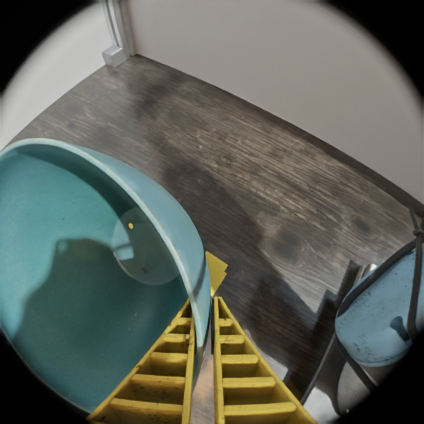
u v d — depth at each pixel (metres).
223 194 0.363
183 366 0.078
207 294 0.103
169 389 0.068
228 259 0.321
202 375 0.260
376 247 0.338
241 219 0.347
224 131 0.417
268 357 0.271
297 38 0.297
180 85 0.466
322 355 0.273
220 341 0.086
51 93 0.419
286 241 0.336
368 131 0.348
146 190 0.091
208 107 0.441
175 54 0.454
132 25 0.442
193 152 0.394
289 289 0.308
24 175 0.128
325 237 0.341
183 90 0.460
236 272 0.314
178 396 0.070
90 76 0.474
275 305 0.298
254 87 0.417
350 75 0.295
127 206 0.210
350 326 0.127
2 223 0.140
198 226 0.339
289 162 0.396
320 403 0.219
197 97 0.452
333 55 0.287
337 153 0.412
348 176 0.391
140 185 0.090
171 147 0.396
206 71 0.449
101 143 0.394
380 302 0.120
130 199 0.201
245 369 0.079
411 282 0.108
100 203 0.196
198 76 0.473
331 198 0.370
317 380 0.231
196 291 0.086
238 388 0.068
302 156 0.403
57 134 0.400
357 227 0.351
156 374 0.080
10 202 0.137
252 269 0.317
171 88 0.461
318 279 0.315
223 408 0.058
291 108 0.407
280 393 0.065
